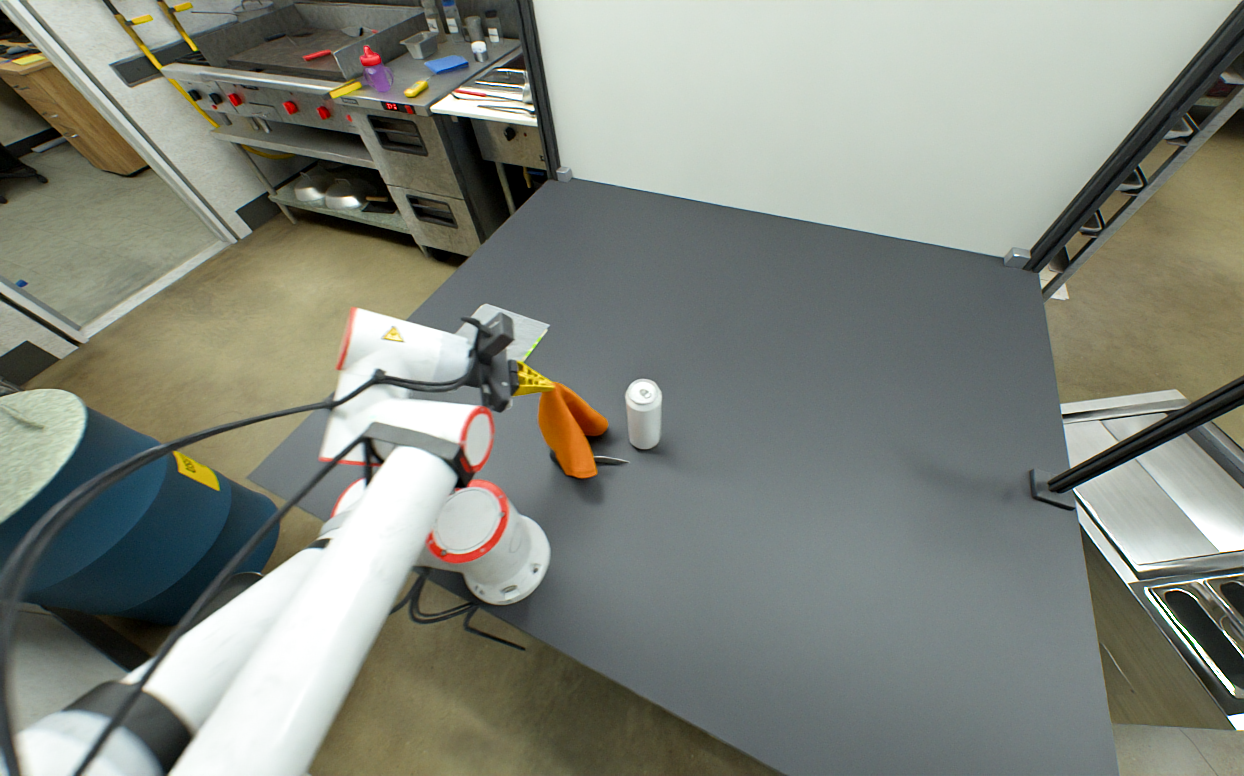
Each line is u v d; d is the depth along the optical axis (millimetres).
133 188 3323
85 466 1058
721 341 1035
